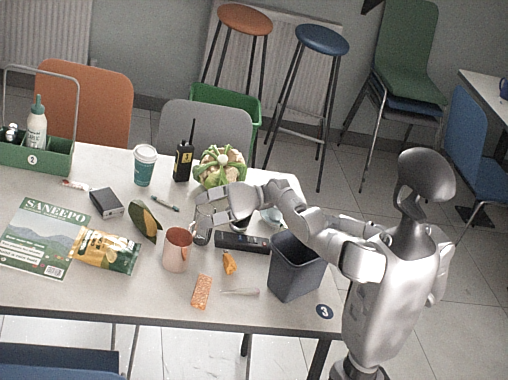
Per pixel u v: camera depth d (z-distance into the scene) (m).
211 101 3.553
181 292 1.822
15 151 2.036
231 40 4.042
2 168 2.043
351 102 4.500
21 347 1.922
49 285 1.709
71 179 2.094
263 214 2.209
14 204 1.924
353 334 1.606
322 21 4.108
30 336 2.575
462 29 4.392
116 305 1.717
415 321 1.645
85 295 1.716
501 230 4.269
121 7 3.934
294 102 4.312
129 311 1.713
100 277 1.783
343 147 4.593
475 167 3.450
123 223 1.991
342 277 3.417
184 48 4.119
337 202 3.991
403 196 4.273
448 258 1.643
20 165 2.059
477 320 3.439
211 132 2.623
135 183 2.169
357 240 1.481
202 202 1.711
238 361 2.766
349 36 4.274
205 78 4.127
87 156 2.220
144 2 3.944
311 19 4.072
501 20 4.411
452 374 3.060
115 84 2.593
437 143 4.171
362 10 4.200
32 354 1.913
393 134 4.677
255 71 4.163
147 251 1.919
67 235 1.872
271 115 4.325
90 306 1.690
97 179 2.132
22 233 1.828
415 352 3.111
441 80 4.543
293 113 4.353
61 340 2.601
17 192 1.971
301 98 4.313
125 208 2.052
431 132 4.725
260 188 1.728
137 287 1.791
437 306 3.441
